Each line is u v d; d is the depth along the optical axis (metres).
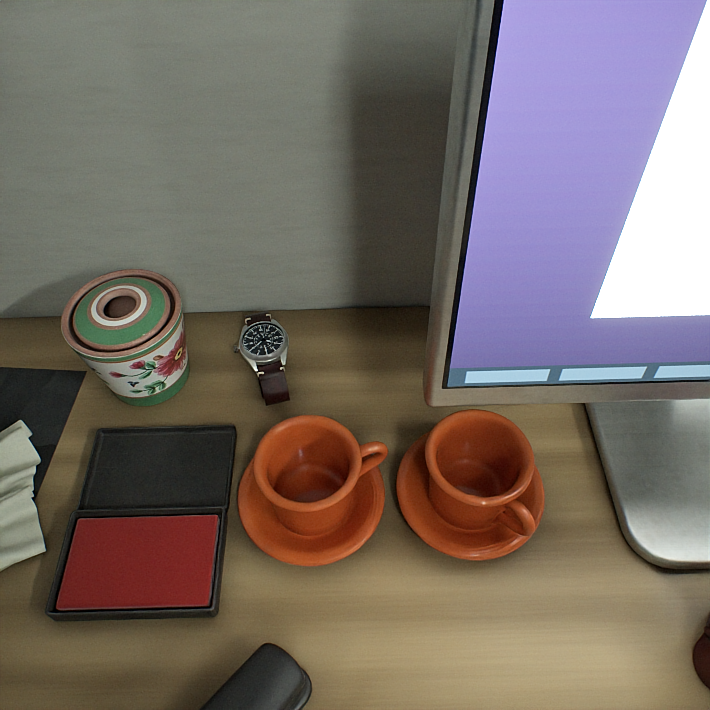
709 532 0.440
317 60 0.407
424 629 0.416
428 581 0.435
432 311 0.325
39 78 0.413
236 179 0.478
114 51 0.400
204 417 0.518
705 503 0.453
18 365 0.554
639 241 0.282
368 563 0.443
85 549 0.438
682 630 0.413
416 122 0.444
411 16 0.387
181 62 0.407
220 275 0.558
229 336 0.570
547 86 0.229
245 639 0.414
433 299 0.320
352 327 0.574
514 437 0.429
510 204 0.266
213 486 0.477
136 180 0.477
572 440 0.499
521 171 0.255
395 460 0.491
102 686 0.399
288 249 0.536
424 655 0.406
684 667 0.399
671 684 0.394
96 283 0.501
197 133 0.447
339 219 0.511
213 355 0.557
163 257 0.540
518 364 0.344
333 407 0.522
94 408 0.526
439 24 0.391
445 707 0.388
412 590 0.431
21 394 0.535
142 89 0.420
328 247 0.535
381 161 0.469
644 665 0.401
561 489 0.474
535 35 0.215
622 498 0.456
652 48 0.219
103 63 0.406
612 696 0.390
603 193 0.263
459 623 0.418
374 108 0.435
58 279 0.558
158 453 0.495
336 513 0.430
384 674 0.400
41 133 0.444
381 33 0.395
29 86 0.417
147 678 0.401
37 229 0.513
